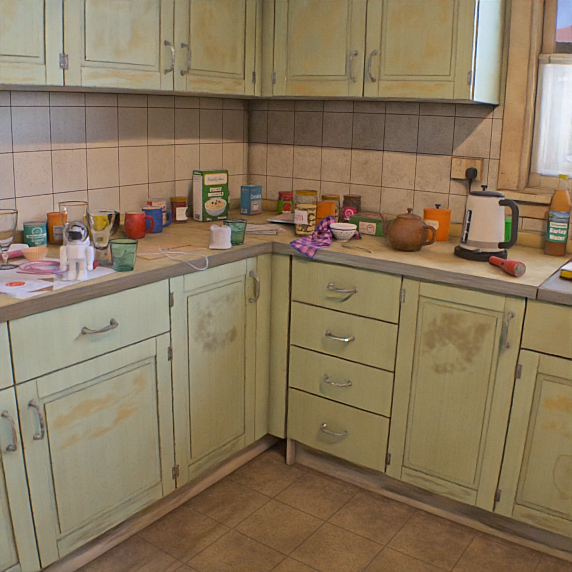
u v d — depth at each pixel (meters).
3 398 1.455
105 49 1.847
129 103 2.352
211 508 2.157
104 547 1.889
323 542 1.992
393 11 2.108
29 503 1.563
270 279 2.294
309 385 2.293
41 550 1.616
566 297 1.686
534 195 2.227
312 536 2.022
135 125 2.397
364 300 2.086
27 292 1.523
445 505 2.115
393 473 2.152
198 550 1.931
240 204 2.814
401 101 2.498
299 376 2.312
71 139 2.168
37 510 1.588
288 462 2.457
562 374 1.743
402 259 2.015
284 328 2.310
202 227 2.482
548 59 2.145
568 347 1.718
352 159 2.676
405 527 2.075
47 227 2.111
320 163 2.774
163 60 2.045
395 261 1.983
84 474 1.711
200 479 2.240
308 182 2.830
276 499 2.225
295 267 2.225
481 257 2.014
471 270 1.894
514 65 2.191
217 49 2.248
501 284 1.787
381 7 2.129
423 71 2.093
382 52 2.170
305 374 2.294
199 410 2.087
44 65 1.686
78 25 1.749
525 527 1.952
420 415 2.047
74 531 1.711
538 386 1.797
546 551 1.922
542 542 1.925
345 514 2.145
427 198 2.512
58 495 1.643
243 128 2.932
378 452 2.172
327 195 2.546
